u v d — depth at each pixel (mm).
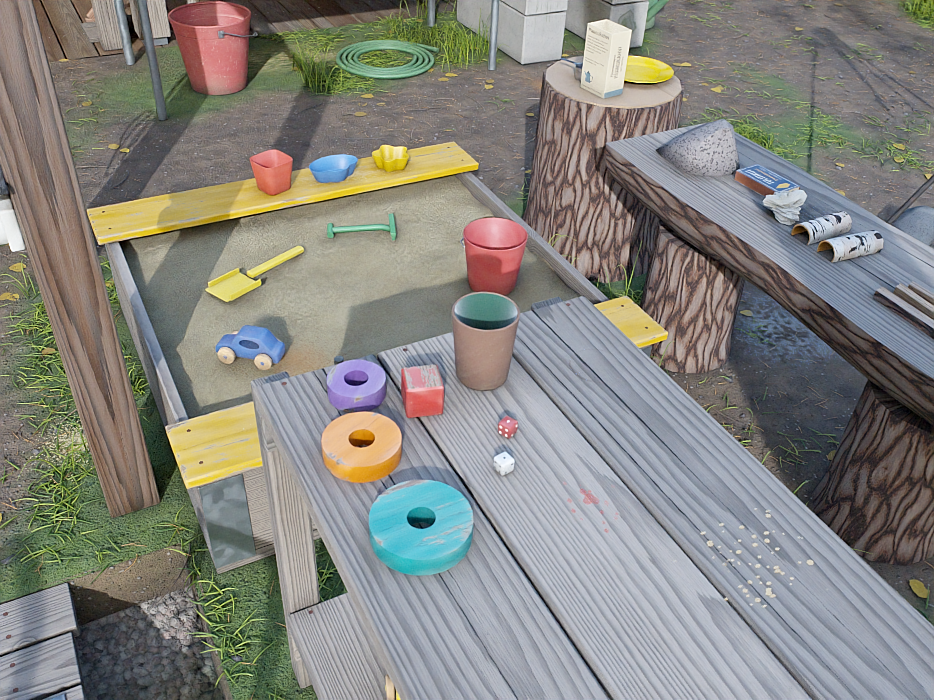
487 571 810
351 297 1866
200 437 1453
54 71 3339
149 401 1906
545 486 896
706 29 4029
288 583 1231
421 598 784
